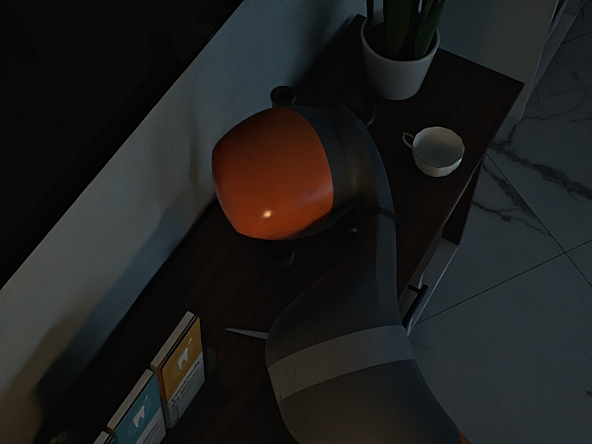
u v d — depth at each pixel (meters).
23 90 1.128
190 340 1.597
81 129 1.279
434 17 1.909
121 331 1.813
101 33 1.224
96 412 1.726
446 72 2.169
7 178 1.175
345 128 1.038
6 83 1.094
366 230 1.031
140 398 1.519
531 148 2.992
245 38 1.793
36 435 1.713
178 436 1.709
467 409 2.539
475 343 2.640
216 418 1.728
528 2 2.714
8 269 1.264
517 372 2.599
